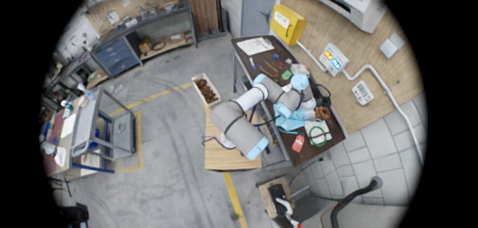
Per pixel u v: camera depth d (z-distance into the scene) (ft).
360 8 0.728
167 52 7.752
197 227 3.921
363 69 1.425
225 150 2.390
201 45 7.917
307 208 3.217
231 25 7.719
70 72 4.117
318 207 2.912
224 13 6.781
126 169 4.664
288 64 3.181
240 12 5.591
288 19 2.389
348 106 2.040
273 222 3.483
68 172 3.570
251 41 3.555
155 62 7.366
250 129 1.069
